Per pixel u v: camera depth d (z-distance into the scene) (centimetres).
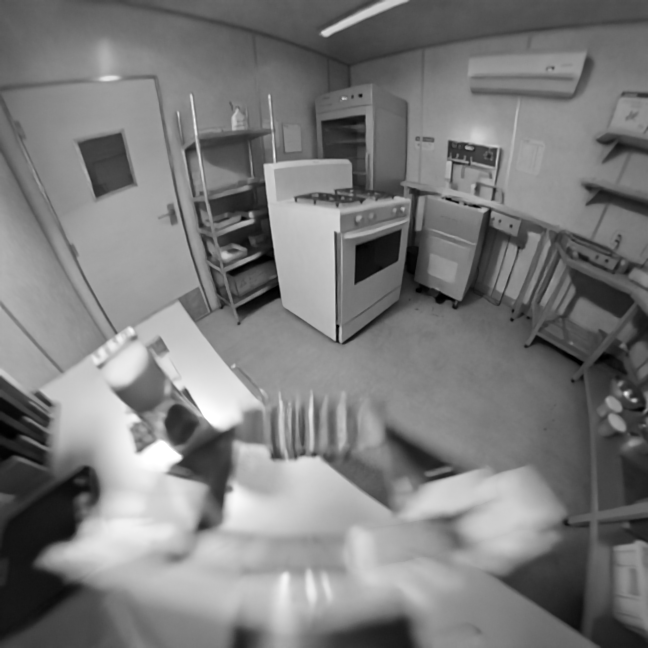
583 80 53.3
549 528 52.6
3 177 39.3
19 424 18.2
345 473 96.9
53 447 22.6
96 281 110.5
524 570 43.6
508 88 83.9
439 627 10.0
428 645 8.5
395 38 98.4
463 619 10.1
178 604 11.6
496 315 182.5
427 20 72.2
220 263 150.8
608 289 104.0
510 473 5.9
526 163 114.7
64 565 10.3
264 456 28.6
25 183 52.8
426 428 111.3
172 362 42.0
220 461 8.3
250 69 106.8
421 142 171.1
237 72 102.9
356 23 84.6
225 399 36.1
